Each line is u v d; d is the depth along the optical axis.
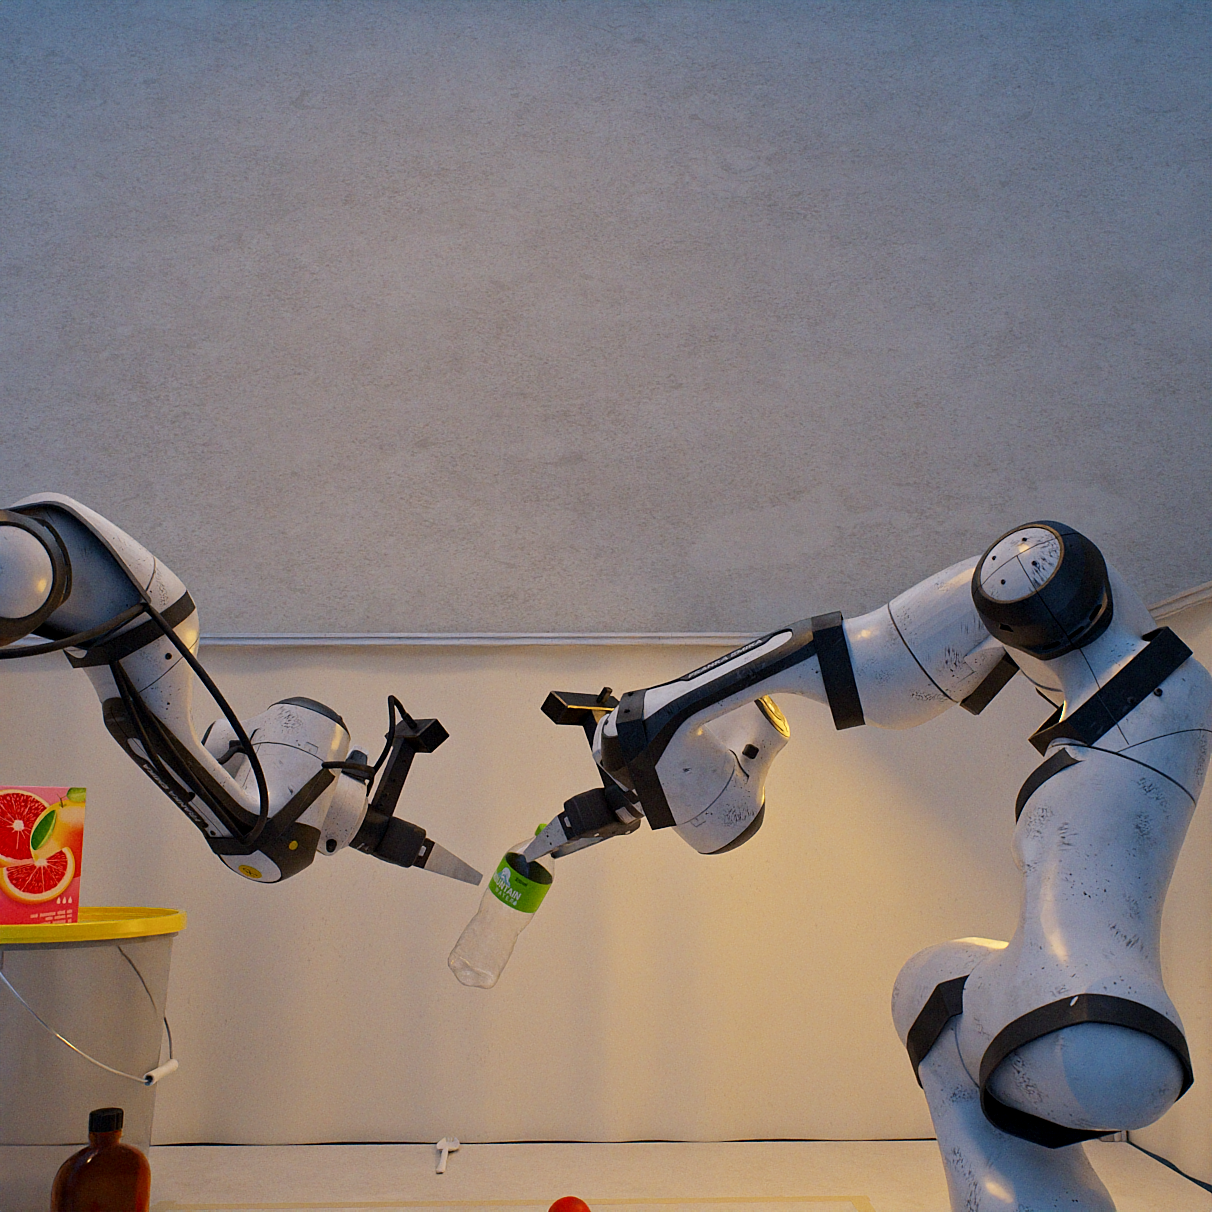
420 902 2.014
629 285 2.259
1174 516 2.175
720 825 1.184
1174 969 1.794
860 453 2.201
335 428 2.222
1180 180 2.279
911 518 2.181
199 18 2.359
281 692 2.062
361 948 2.002
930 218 2.273
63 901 1.456
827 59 2.328
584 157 2.302
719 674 1.149
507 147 2.307
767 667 1.120
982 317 2.240
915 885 2.027
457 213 2.287
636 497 2.194
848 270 2.258
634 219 2.280
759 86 2.321
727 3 2.350
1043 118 2.302
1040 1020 0.772
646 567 2.173
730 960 1.998
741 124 2.308
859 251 2.264
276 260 2.276
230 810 1.128
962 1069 0.855
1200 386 2.213
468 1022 1.978
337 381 2.236
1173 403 2.209
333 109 2.324
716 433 2.211
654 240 2.273
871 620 1.120
